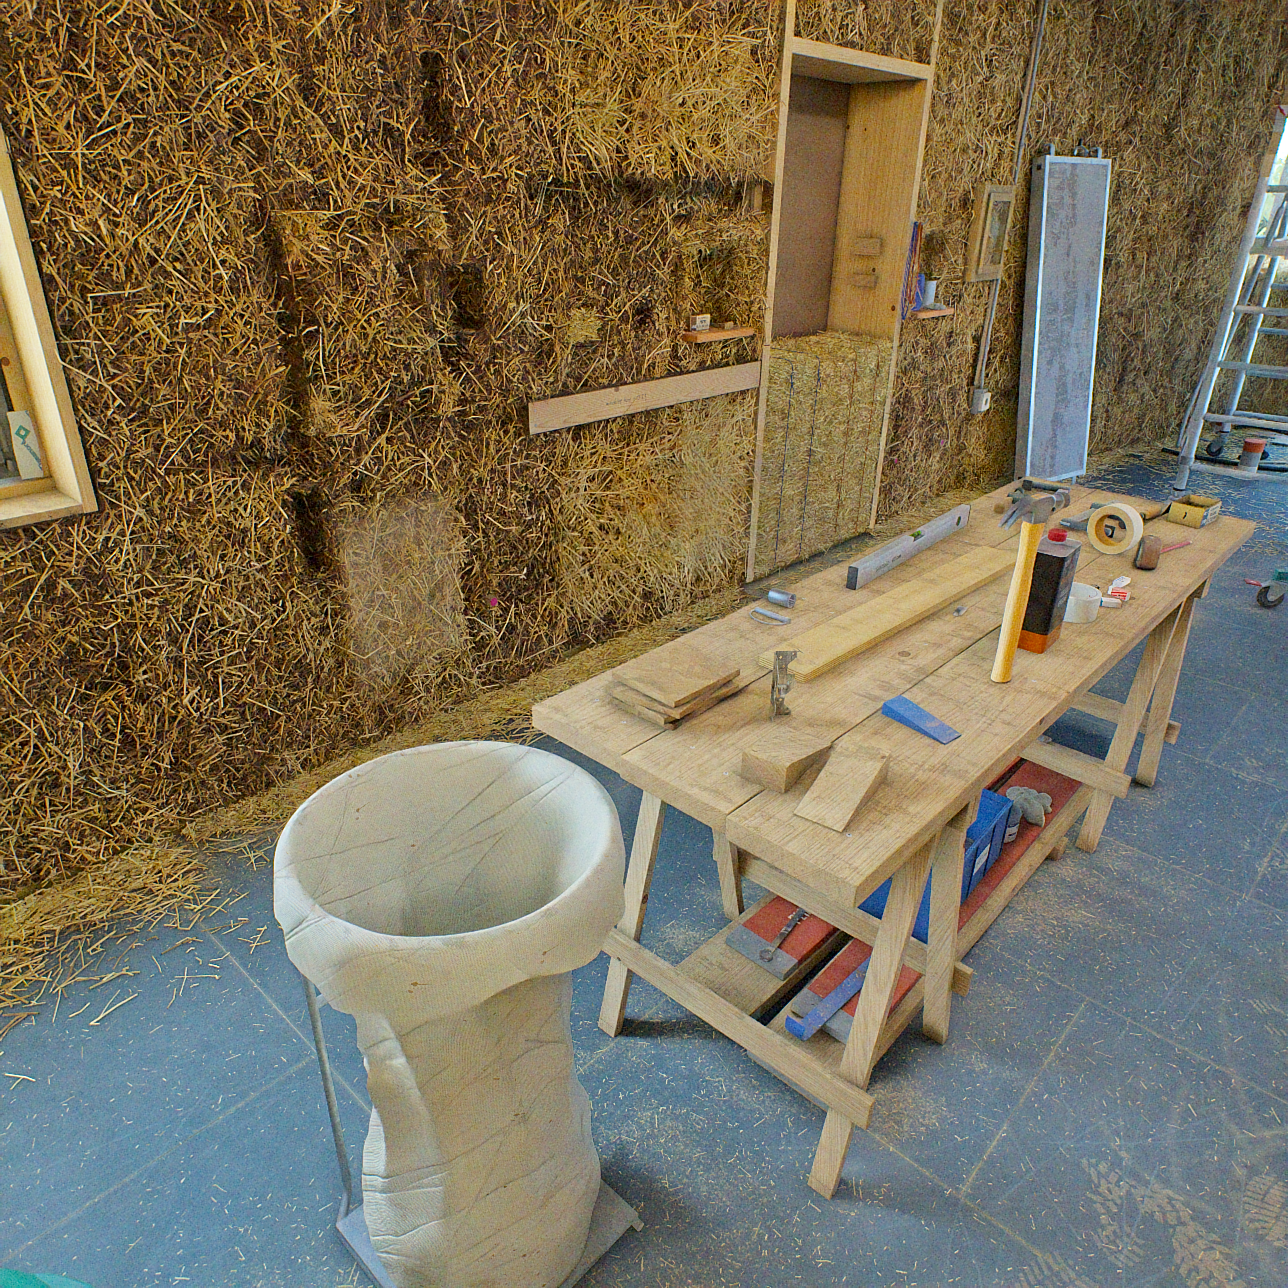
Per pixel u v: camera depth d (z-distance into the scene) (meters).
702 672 1.514
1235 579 4.181
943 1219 1.543
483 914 1.404
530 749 1.320
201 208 1.971
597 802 1.215
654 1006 1.936
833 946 2.031
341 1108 1.710
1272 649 3.533
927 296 4.426
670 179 2.929
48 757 2.089
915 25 3.599
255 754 2.471
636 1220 1.519
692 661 1.549
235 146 2.008
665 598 3.490
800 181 3.914
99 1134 1.656
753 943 1.966
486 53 2.331
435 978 0.983
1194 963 2.071
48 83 1.724
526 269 2.577
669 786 1.317
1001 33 4.029
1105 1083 1.786
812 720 1.476
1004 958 2.075
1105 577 2.056
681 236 3.043
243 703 2.364
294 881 1.066
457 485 2.680
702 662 1.547
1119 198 5.161
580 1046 1.843
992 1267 1.475
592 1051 1.833
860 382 4.088
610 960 2.050
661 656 1.564
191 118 1.918
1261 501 5.279
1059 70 4.473
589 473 2.925
